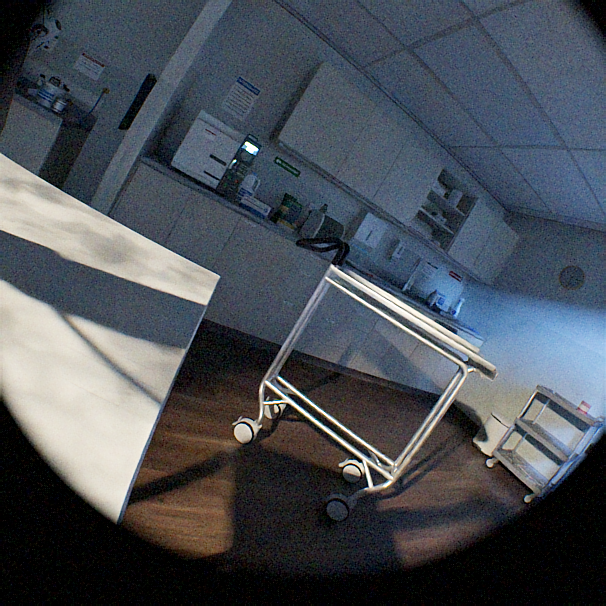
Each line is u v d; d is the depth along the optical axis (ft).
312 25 7.694
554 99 5.461
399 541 3.803
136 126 5.137
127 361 0.486
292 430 5.307
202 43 5.192
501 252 11.179
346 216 9.676
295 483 4.134
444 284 11.978
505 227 10.940
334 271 4.360
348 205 9.609
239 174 6.362
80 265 0.672
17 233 0.617
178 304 0.782
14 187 0.812
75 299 0.550
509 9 4.271
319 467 4.714
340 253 4.707
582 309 8.512
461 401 10.317
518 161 8.396
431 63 6.679
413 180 8.945
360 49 7.666
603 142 5.569
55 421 0.308
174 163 5.998
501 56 5.297
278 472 4.185
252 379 6.207
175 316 0.718
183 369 5.294
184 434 3.957
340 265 5.061
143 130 5.194
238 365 6.421
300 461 4.639
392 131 8.318
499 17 4.534
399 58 7.164
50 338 0.424
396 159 8.570
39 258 0.592
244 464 4.013
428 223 10.756
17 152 4.805
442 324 9.608
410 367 9.569
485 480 6.715
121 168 5.209
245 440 4.328
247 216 6.500
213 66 7.342
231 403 5.144
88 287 0.614
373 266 10.433
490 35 5.001
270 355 7.635
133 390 0.436
